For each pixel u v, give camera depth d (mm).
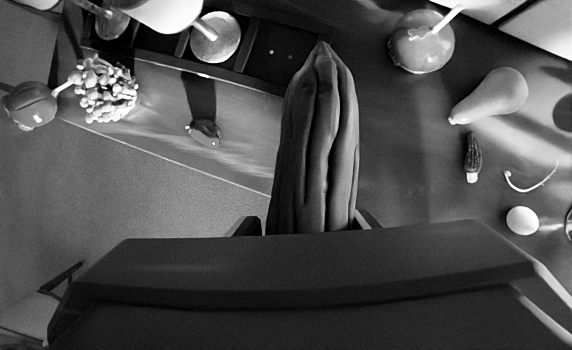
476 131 390
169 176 1389
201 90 437
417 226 62
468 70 376
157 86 446
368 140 417
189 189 1385
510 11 309
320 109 101
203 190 1376
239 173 452
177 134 455
